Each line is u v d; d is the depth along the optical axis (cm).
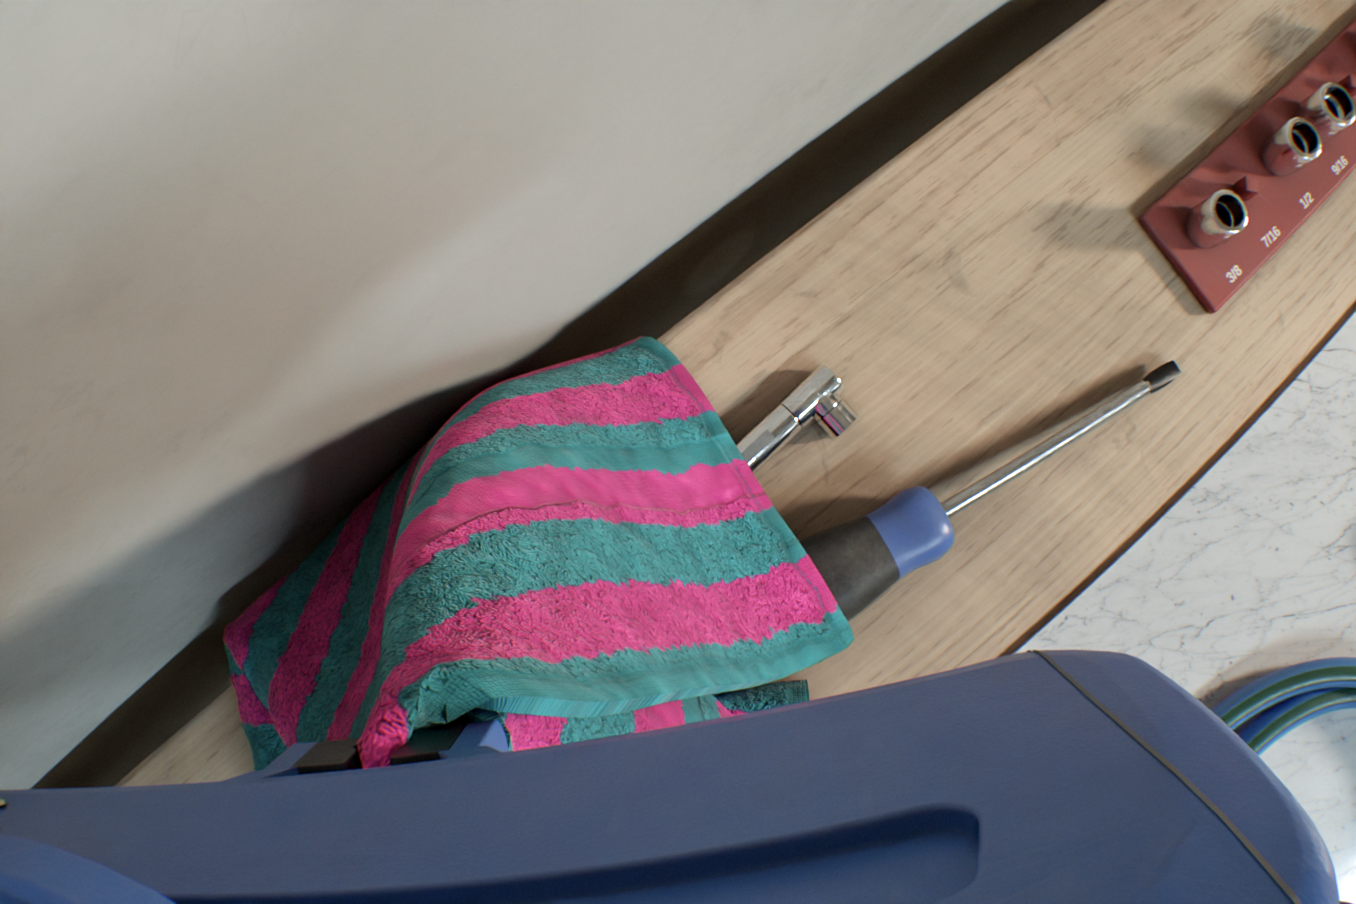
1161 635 34.9
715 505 32.5
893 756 8.8
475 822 8.9
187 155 14.4
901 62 38.6
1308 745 34.2
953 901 5.9
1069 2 49.1
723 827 8.0
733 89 29.2
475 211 24.5
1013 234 36.7
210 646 42.3
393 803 9.7
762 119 33.6
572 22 19.5
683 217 37.7
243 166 15.9
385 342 27.8
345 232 20.7
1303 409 35.5
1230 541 35.1
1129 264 36.5
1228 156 36.2
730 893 7.2
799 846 7.6
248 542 33.9
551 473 26.7
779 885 7.2
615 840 8.1
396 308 26.3
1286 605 34.8
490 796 9.6
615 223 32.9
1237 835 5.6
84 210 13.4
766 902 7.0
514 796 9.5
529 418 29.4
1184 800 6.3
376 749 14.9
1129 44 37.4
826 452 36.2
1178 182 36.2
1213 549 35.1
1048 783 7.4
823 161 44.7
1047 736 8.3
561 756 10.5
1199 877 5.2
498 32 18.0
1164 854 5.6
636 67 23.5
